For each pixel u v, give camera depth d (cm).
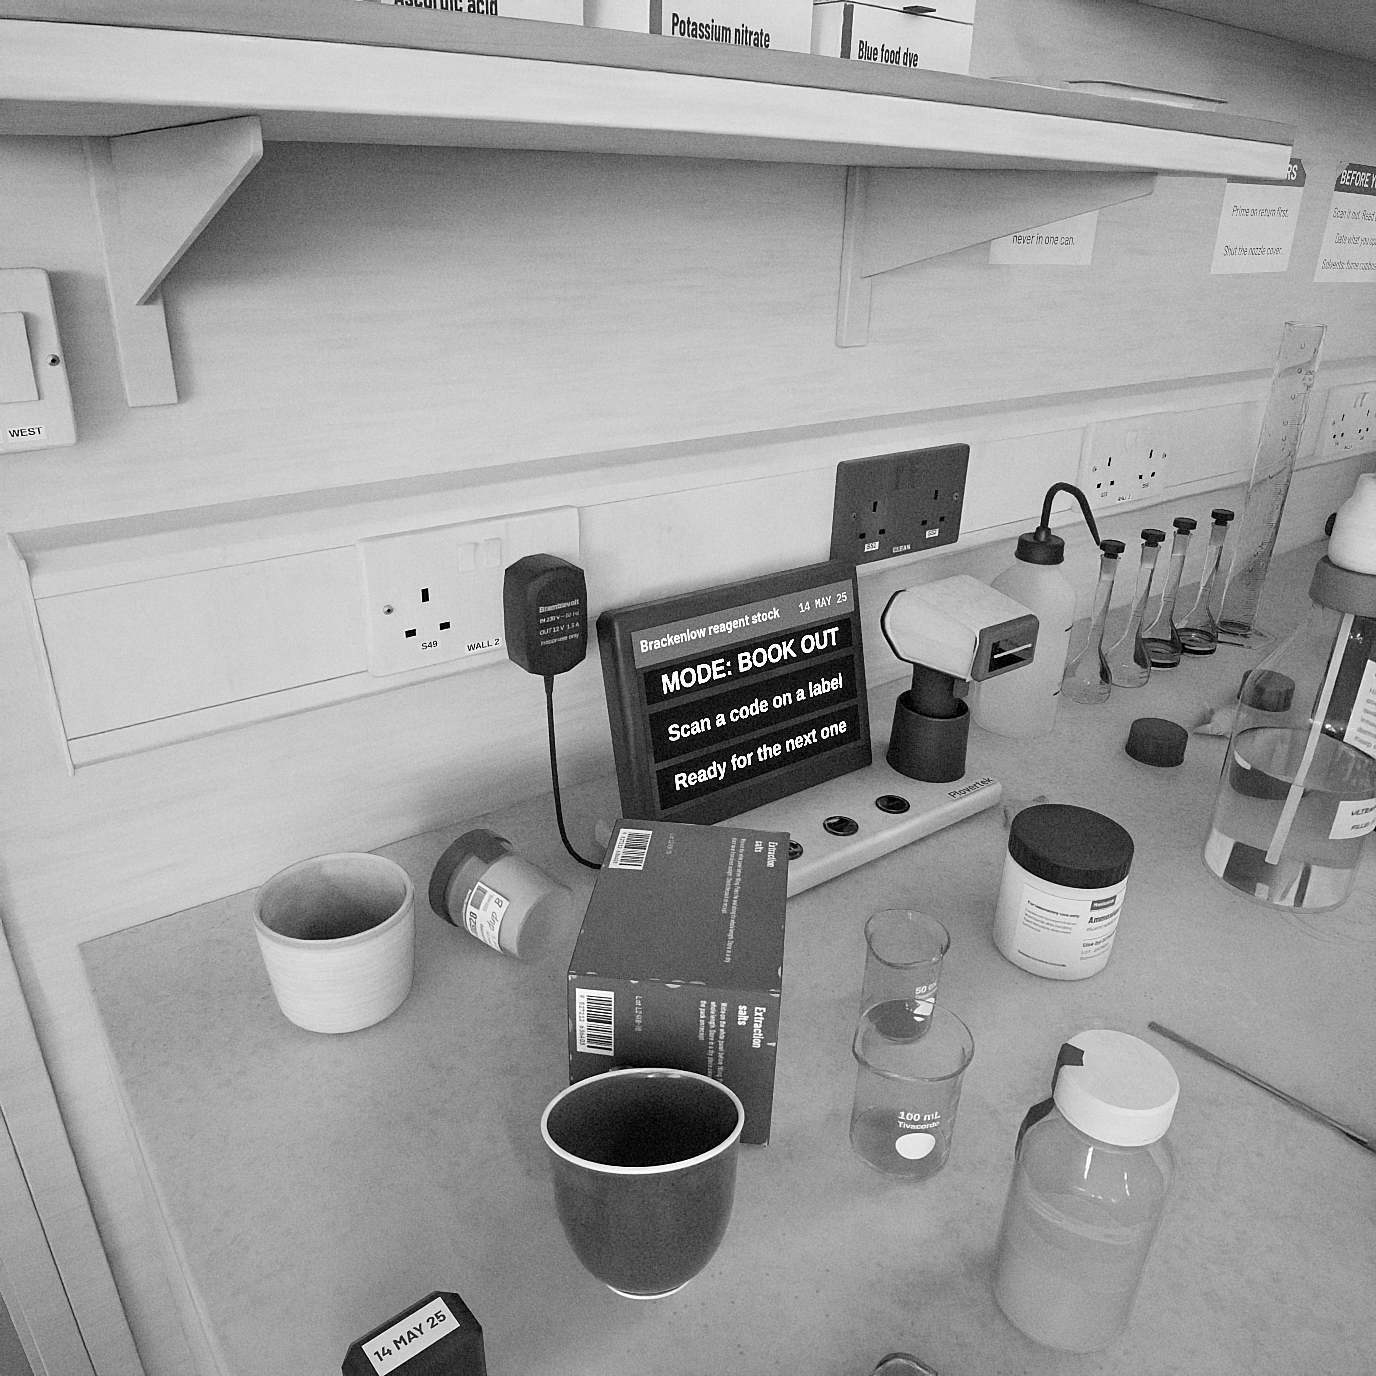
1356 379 131.5
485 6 39.4
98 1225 73.6
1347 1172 52.3
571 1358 43.2
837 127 44.6
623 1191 41.7
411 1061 57.9
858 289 83.8
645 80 38.8
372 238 62.0
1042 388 103.6
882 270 81.4
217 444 60.9
